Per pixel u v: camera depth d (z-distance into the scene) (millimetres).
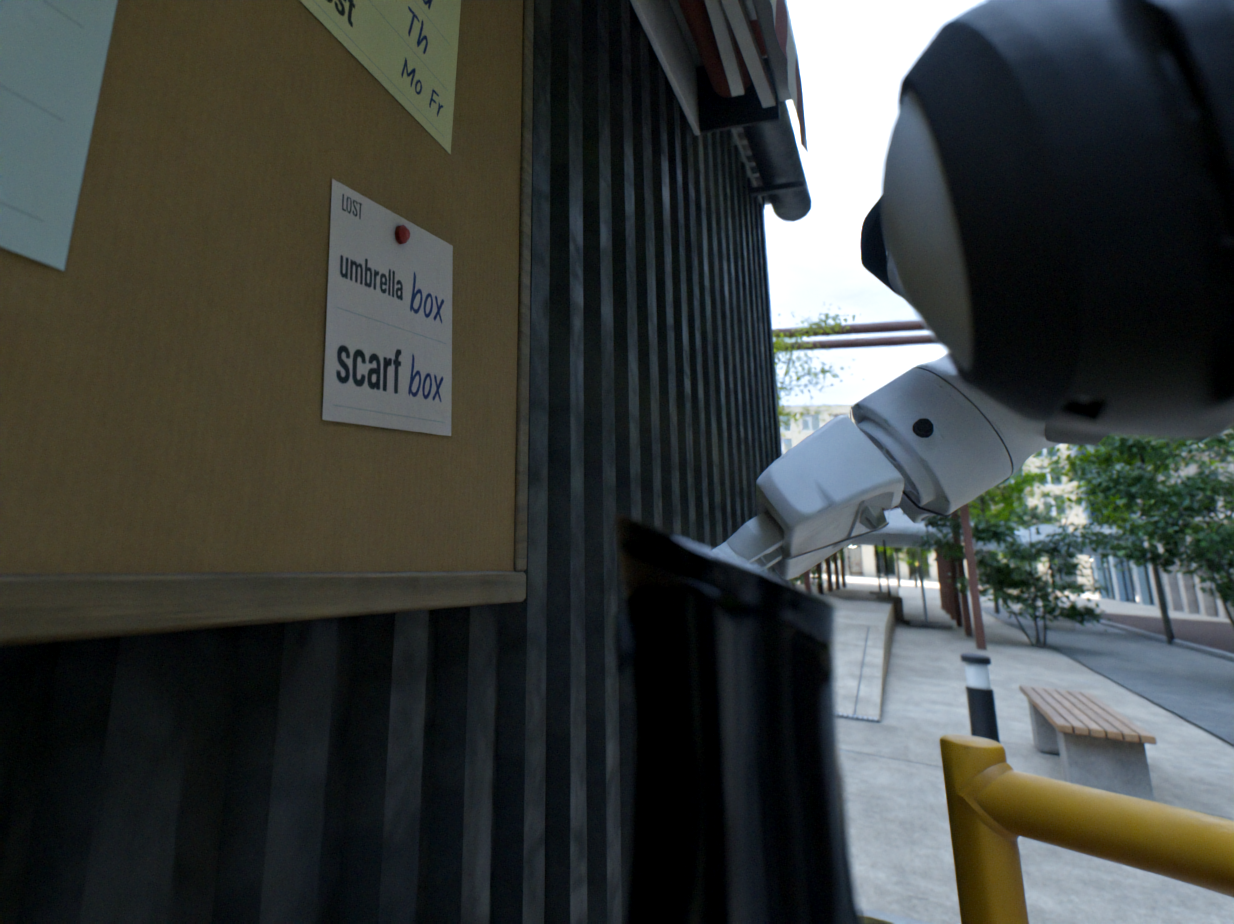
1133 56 144
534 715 690
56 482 296
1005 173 160
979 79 169
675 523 1185
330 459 441
